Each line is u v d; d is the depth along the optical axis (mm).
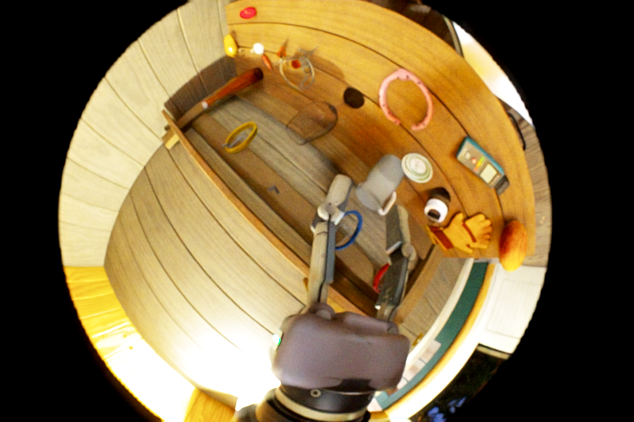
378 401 634
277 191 448
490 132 97
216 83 493
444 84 121
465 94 96
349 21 111
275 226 507
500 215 162
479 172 169
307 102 456
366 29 116
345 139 496
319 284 59
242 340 430
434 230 450
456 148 207
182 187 487
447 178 285
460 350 488
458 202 294
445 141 222
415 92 191
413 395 446
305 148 559
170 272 434
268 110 515
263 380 400
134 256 407
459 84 91
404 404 402
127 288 364
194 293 437
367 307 497
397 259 83
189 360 364
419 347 464
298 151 554
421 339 497
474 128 131
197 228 475
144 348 267
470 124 135
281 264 491
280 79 417
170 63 192
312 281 61
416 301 447
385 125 332
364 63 210
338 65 255
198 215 482
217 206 494
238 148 425
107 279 317
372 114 332
